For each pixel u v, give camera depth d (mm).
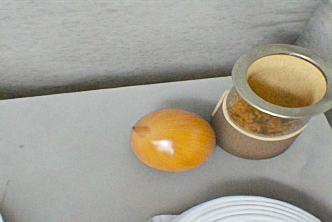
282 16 727
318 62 520
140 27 695
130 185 575
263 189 584
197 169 591
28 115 609
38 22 645
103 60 759
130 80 831
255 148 572
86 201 561
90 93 631
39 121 606
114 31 694
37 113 611
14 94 809
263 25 741
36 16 633
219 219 503
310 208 576
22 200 555
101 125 610
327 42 711
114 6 642
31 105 616
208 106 634
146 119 548
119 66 784
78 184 570
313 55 524
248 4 685
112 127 610
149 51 757
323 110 491
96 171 580
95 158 588
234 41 771
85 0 620
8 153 582
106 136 603
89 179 574
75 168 580
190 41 750
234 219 505
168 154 532
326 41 713
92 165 583
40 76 771
